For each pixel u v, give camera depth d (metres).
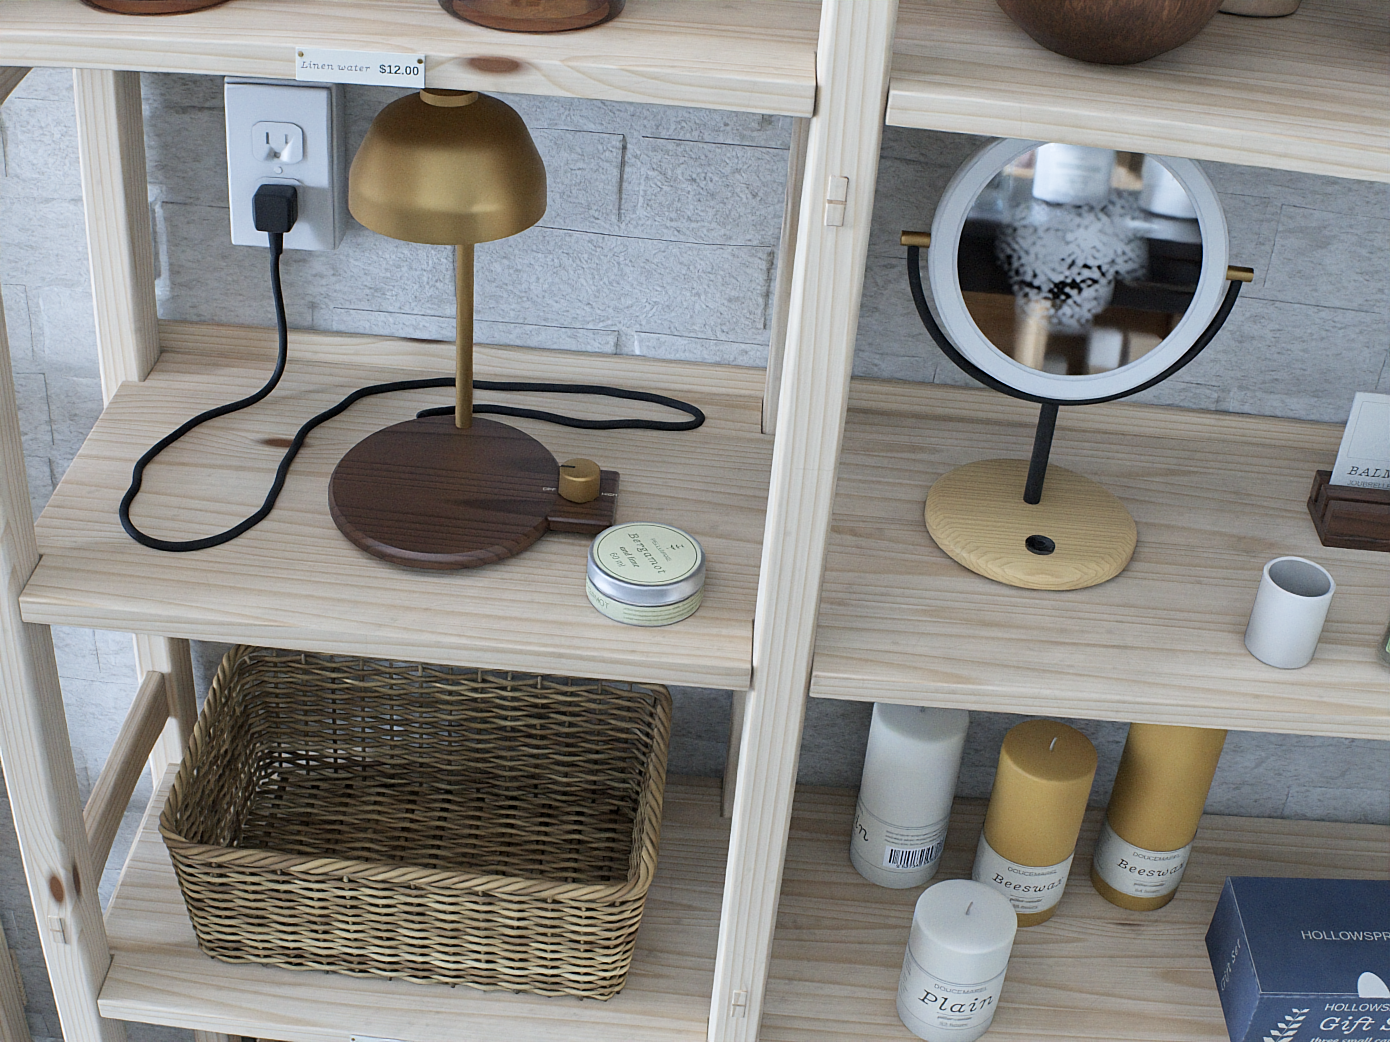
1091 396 1.103
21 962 1.673
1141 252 1.063
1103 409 1.277
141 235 1.204
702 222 1.222
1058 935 1.358
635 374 1.278
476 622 1.049
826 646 1.056
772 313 1.260
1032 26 0.883
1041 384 1.099
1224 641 1.089
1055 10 0.860
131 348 1.229
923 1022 1.254
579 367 1.276
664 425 1.234
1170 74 0.902
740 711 1.382
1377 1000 1.231
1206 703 1.038
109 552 1.075
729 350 1.275
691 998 1.282
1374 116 0.884
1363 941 1.275
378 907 1.211
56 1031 1.728
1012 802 1.303
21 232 1.243
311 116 1.150
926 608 1.094
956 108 0.847
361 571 1.080
